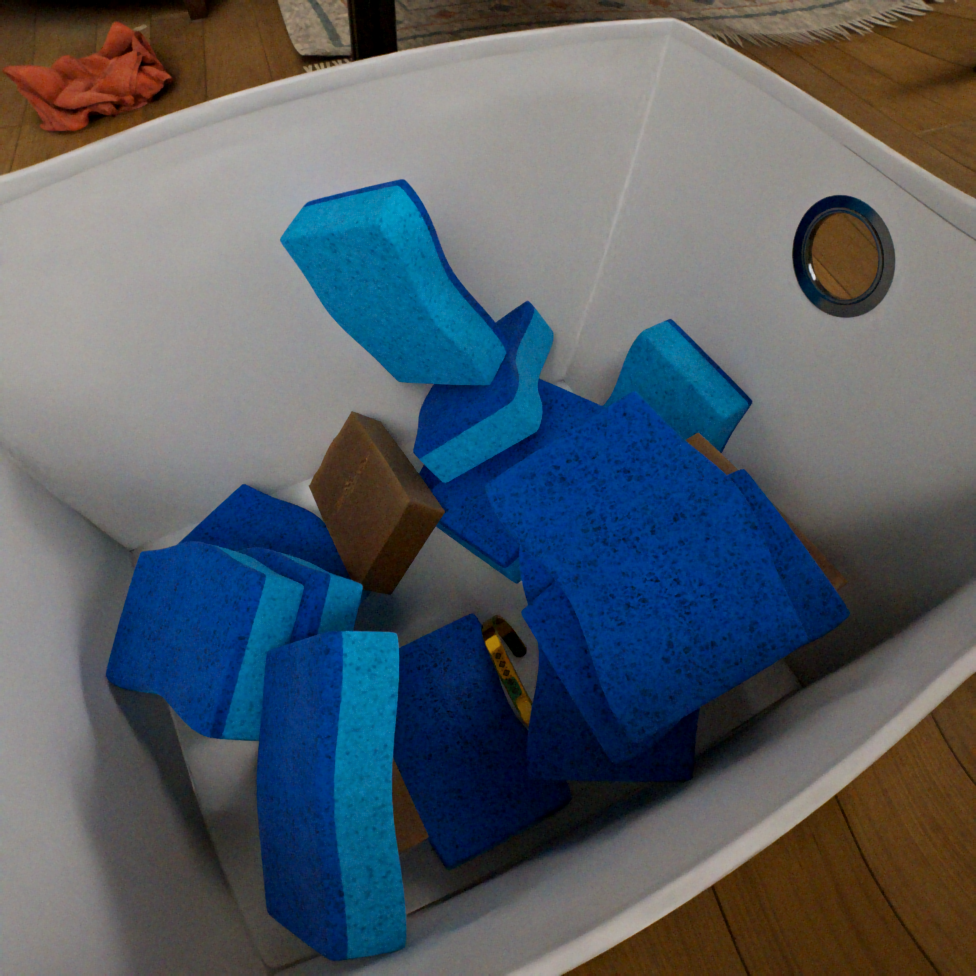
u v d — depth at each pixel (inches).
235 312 12.46
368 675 8.17
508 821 11.02
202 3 34.96
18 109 29.66
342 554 13.78
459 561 15.27
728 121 11.74
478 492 13.21
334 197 11.01
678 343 13.39
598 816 12.38
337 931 7.00
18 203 9.05
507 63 11.33
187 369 12.85
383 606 14.64
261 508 14.85
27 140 27.85
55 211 9.48
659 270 14.43
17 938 6.84
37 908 7.14
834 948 10.81
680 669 8.01
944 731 12.98
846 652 12.54
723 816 5.24
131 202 10.08
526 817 11.05
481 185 12.99
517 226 14.10
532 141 12.77
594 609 8.41
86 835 8.62
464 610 14.59
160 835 10.53
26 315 10.42
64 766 9.11
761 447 13.25
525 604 14.67
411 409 16.57
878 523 11.29
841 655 12.66
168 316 11.86
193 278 11.58
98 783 9.73
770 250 11.87
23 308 10.30
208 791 12.46
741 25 34.99
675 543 8.32
